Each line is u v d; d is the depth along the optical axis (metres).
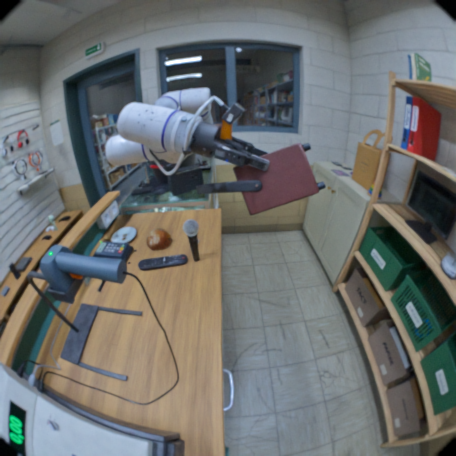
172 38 1.054
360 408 0.633
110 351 0.366
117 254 0.627
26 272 1.017
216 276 0.594
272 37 1.074
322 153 1.741
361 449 0.349
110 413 0.227
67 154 1.579
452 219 0.471
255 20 0.967
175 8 0.839
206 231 0.798
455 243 0.532
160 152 0.458
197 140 0.360
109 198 0.805
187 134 0.331
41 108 1.164
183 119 0.331
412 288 0.653
